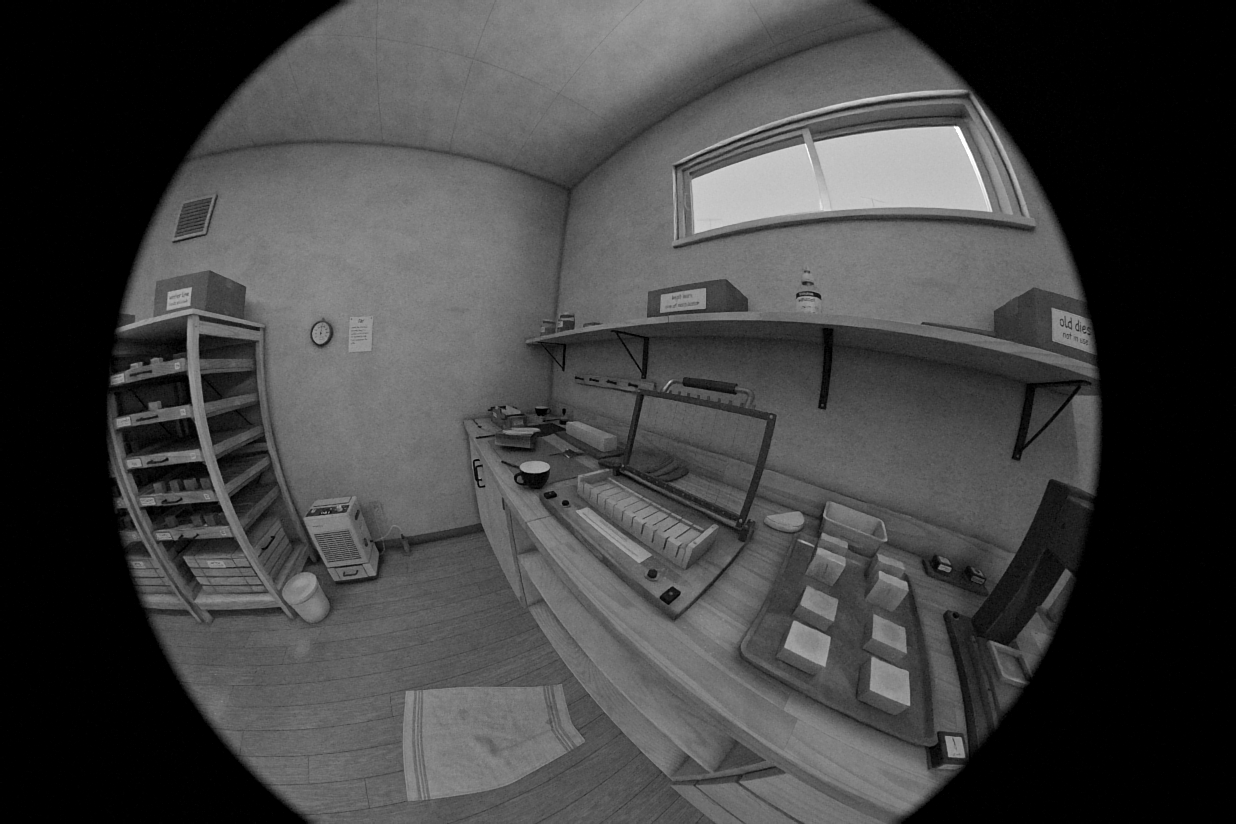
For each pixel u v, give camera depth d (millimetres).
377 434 1019
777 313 400
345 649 396
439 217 911
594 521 486
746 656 176
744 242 579
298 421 665
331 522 672
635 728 392
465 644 696
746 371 671
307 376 672
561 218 1390
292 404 628
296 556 556
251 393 398
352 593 677
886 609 160
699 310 577
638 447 1045
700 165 628
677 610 266
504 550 941
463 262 1110
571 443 1051
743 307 581
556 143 842
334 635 419
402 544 1171
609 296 1141
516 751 304
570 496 582
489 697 487
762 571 342
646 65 315
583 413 1356
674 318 618
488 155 857
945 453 211
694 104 475
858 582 241
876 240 265
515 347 1478
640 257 946
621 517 469
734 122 407
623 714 446
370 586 779
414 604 804
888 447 341
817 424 507
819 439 504
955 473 184
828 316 314
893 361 314
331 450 828
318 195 377
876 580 194
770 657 175
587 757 320
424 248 932
